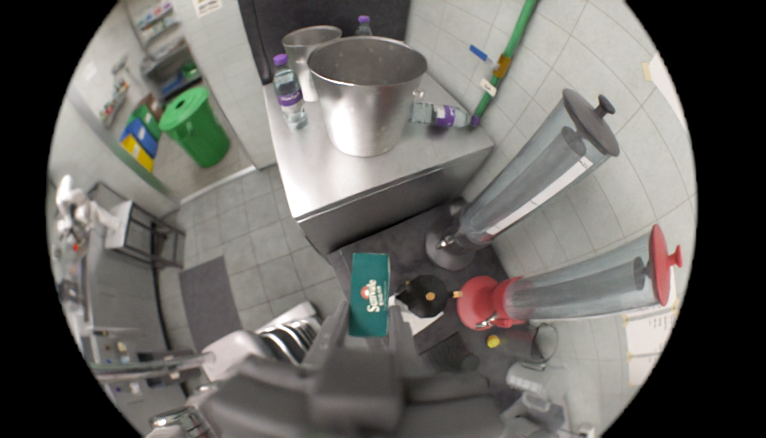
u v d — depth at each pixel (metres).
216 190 1.766
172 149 1.985
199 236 1.558
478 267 0.704
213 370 0.515
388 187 0.513
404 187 0.551
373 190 0.488
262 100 1.289
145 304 0.986
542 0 0.200
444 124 0.541
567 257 0.416
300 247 1.598
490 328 0.606
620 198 0.236
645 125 0.133
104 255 0.690
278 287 1.453
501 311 0.447
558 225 0.431
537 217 0.500
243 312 1.338
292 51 0.429
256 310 1.358
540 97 0.358
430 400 0.067
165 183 1.767
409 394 0.072
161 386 0.585
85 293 0.385
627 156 0.197
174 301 1.267
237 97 1.159
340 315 0.176
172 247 1.478
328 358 0.073
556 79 0.294
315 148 0.516
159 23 1.407
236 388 0.058
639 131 0.151
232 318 1.298
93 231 0.613
